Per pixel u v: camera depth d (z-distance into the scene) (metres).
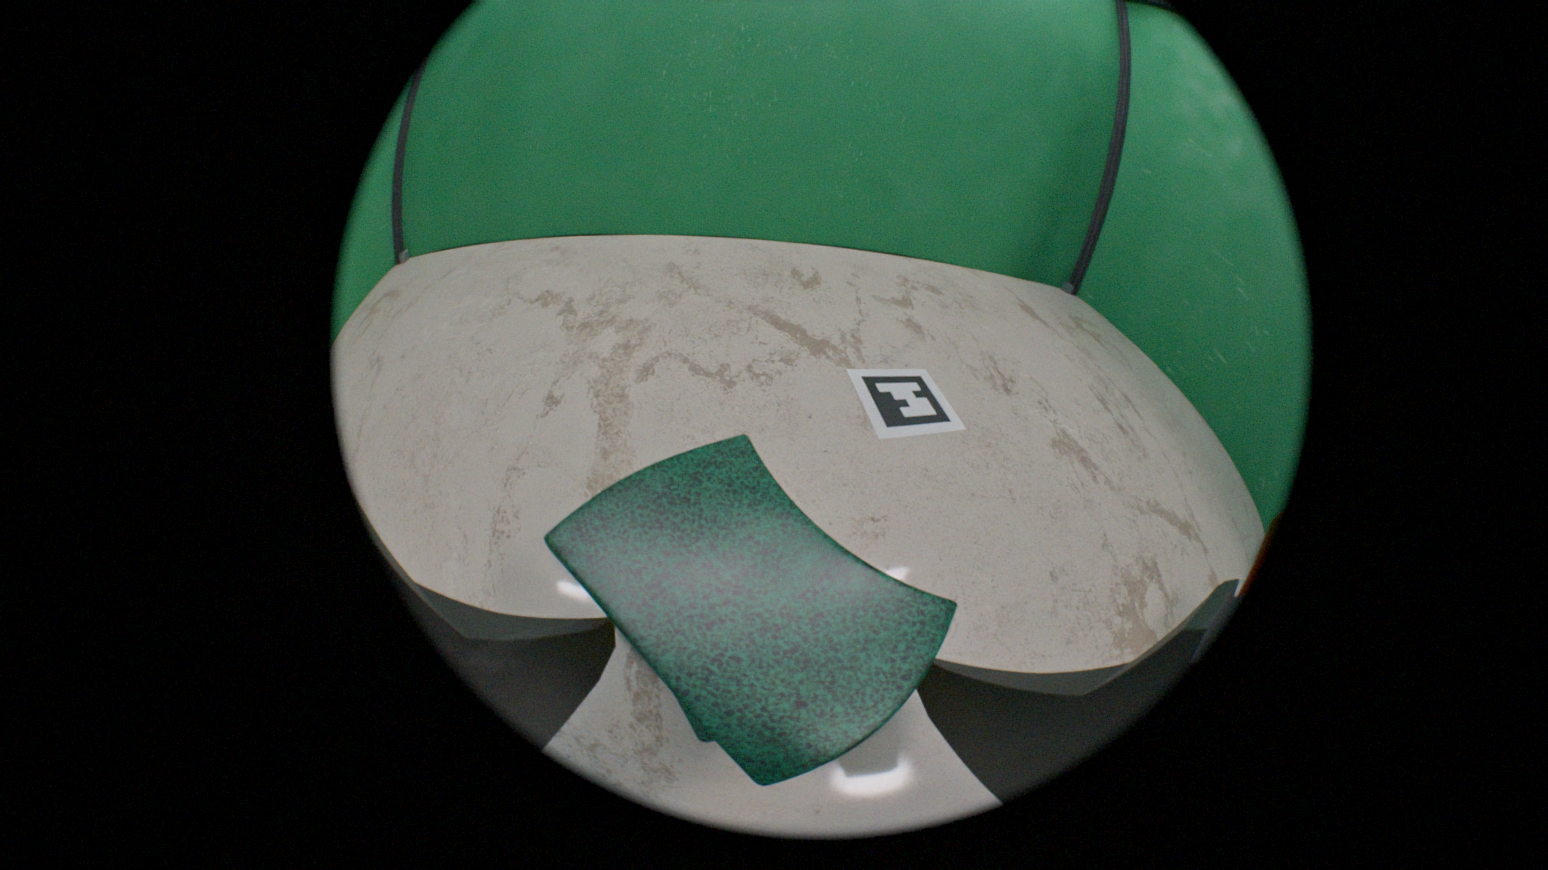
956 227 0.484
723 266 0.343
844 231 0.456
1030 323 0.391
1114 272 0.506
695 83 0.301
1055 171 0.456
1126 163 0.425
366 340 0.096
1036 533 0.146
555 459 0.130
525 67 0.199
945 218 0.473
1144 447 0.220
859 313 0.312
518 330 0.195
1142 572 0.113
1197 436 0.253
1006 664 0.085
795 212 0.422
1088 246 0.540
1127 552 0.129
